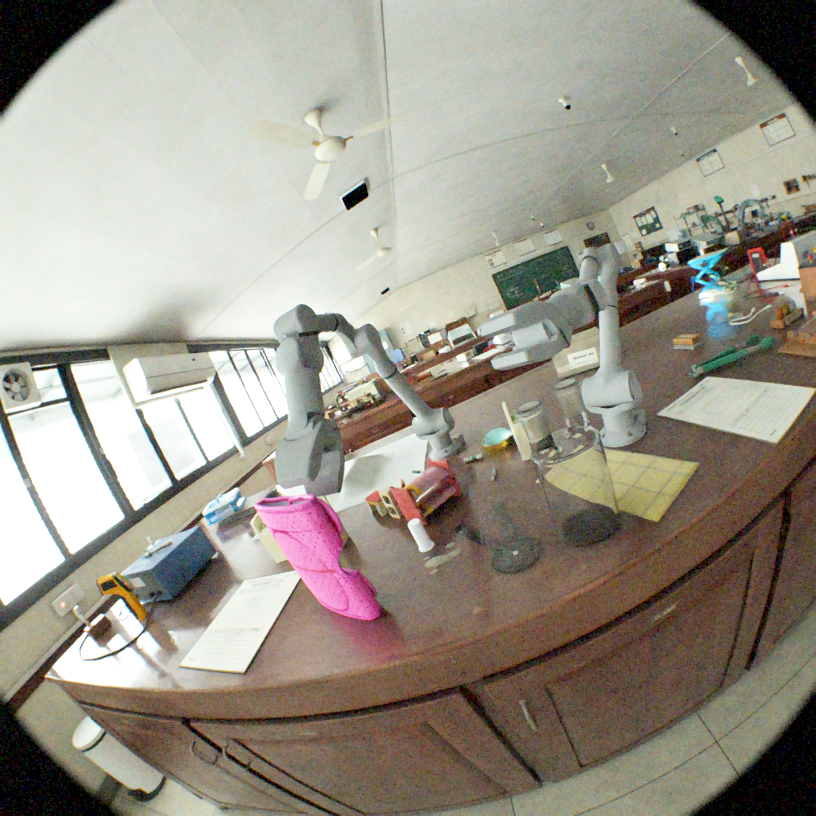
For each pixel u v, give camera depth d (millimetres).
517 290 10457
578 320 512
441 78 1766
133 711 467
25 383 1343
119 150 936
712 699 461
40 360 1464
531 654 388
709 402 534
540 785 498
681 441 494
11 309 1035
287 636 490
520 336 477
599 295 559
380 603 498
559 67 1815
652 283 2450
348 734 412
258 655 458
